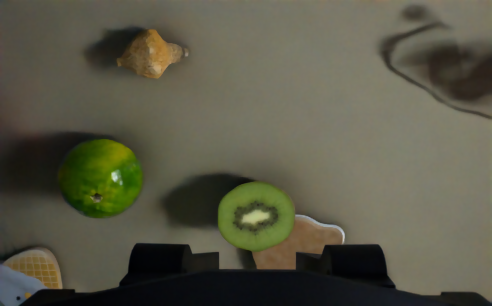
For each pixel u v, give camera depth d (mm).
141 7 386
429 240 425
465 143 381
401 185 408
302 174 422
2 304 579
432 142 386
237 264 480
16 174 487
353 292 154
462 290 441
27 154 473
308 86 387
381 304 154
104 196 406
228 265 483
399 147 394
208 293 156
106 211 414
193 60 397
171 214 470
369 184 413
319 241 433
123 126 437
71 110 441
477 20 341
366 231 434
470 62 354
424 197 408
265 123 408
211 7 375
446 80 363
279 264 454
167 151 440
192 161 439
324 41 369
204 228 469
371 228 432
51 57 422
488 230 410
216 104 410
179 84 408
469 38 347
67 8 399
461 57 354
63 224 503
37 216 506
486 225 408
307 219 433
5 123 462
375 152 400
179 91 411
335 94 385
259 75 391
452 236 419
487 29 343
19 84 440
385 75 371
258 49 382
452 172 394
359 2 352
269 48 380
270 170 427
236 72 394
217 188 446
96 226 496
